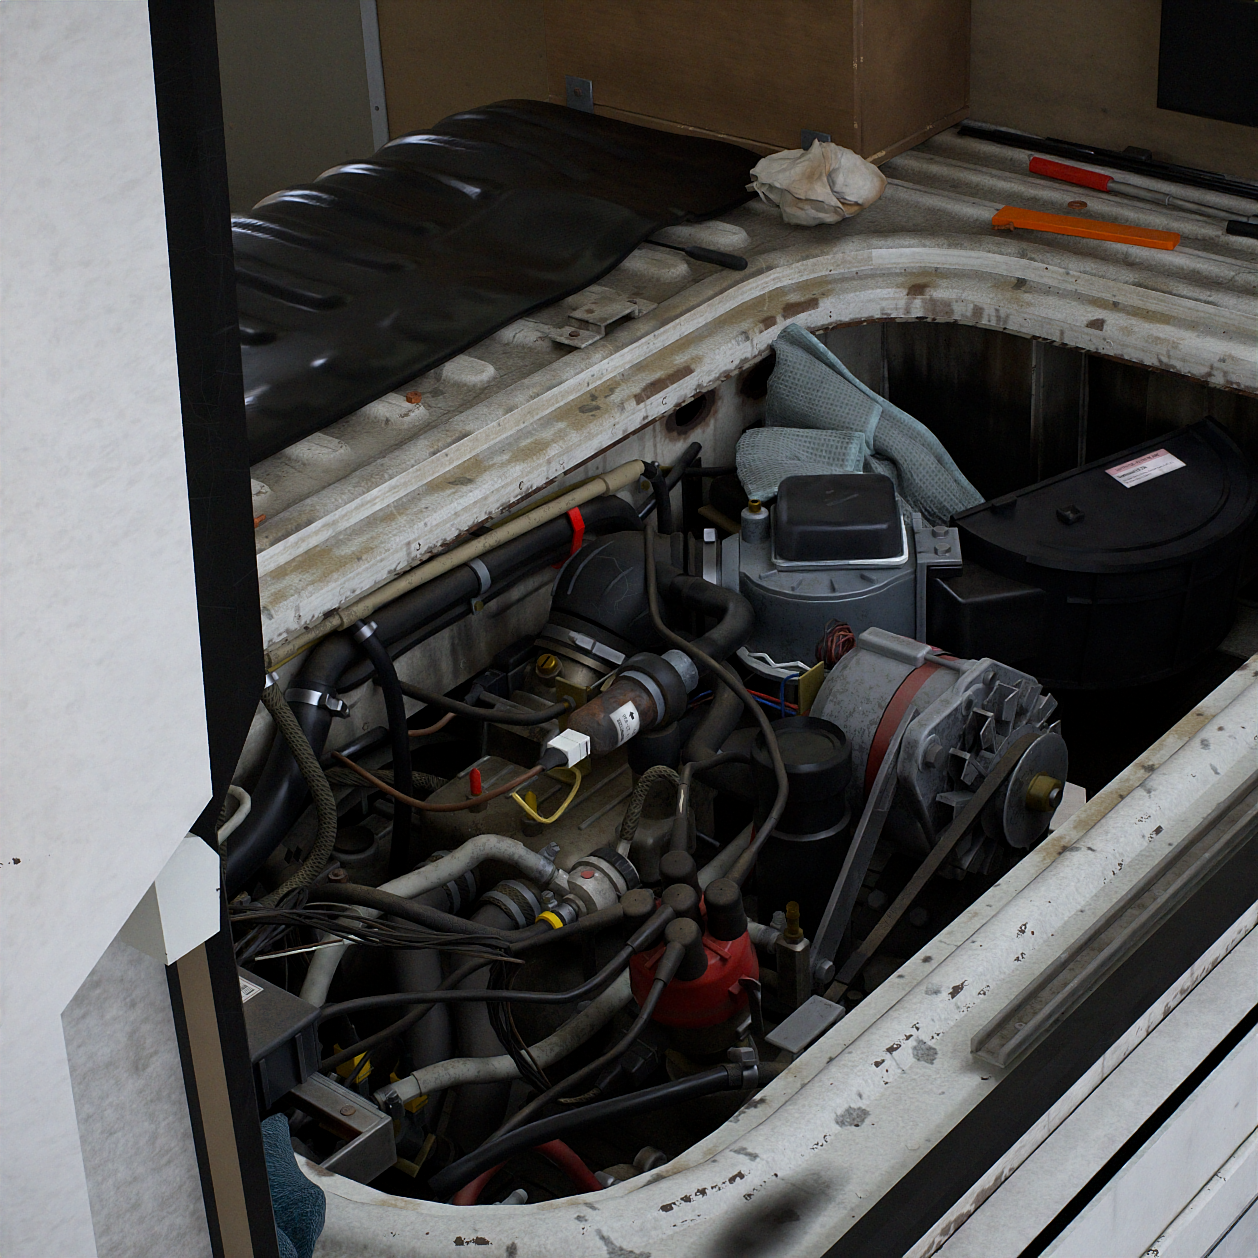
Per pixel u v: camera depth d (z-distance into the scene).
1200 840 1.489
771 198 2.262
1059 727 1.878
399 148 2.419
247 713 0.801
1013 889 1.505
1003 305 2.181
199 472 0.784
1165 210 2.250
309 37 2.956
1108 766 2.200
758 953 1.896
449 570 1.981
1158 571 1.976
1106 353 2.138
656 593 1.949
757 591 1.963
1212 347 2.083
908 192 2.310
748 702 1.812
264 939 1.664
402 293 2.137
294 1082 1.463
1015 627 1.991
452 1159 1.747
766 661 1.986
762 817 1.799
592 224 2.222
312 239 2.229
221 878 0.805
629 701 1.815
